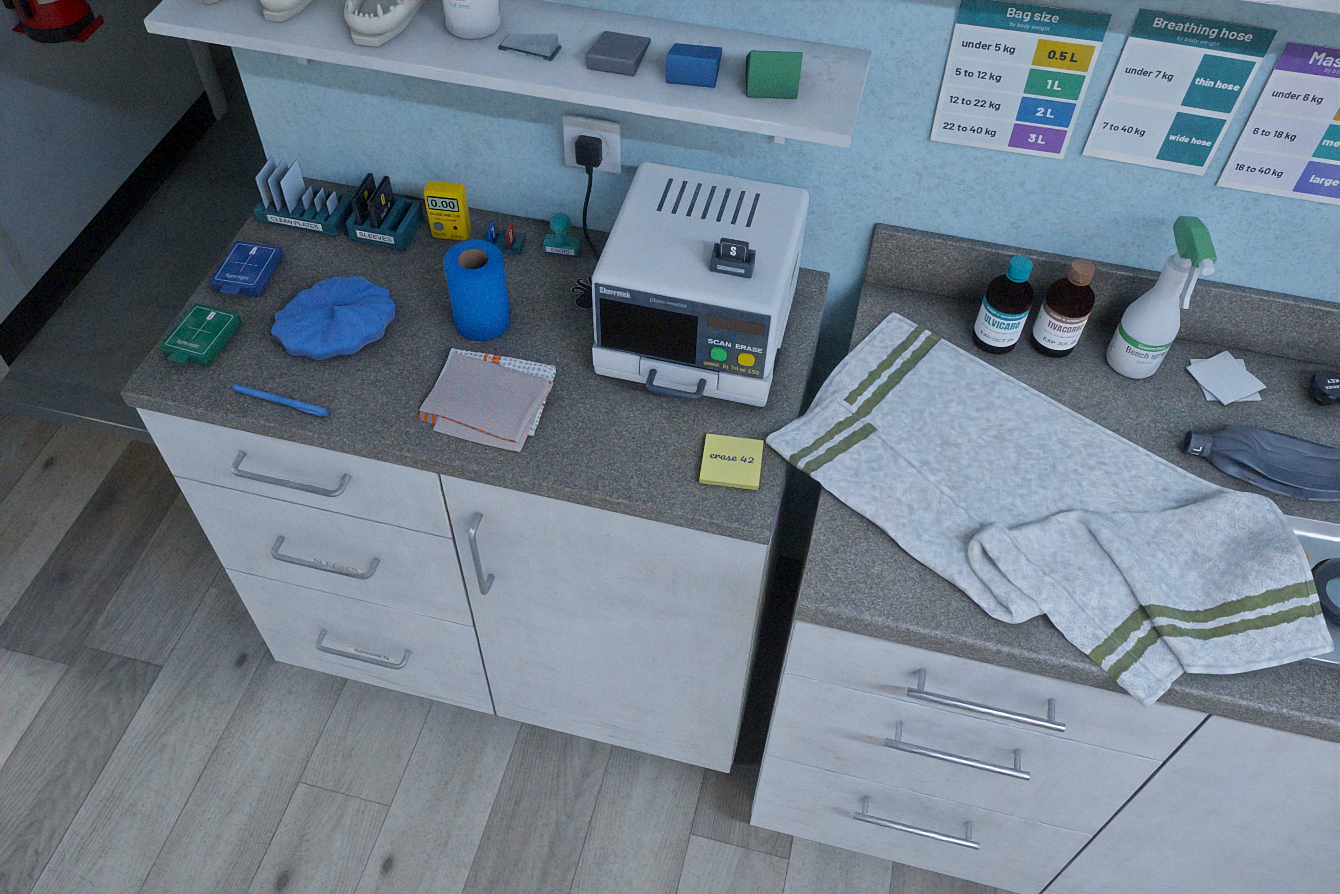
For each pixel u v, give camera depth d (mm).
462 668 1939
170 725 2154
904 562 1336
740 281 1375
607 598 1619
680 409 1493
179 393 1497
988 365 1532
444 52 1358
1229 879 1637
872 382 1510
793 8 1358
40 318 2802
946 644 1286
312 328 1529
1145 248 1497
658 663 1738
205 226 3056
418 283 1637
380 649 1964
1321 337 1512
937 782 1630
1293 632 1245
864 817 1707
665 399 1504
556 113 1568
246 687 2206
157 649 2255
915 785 1657
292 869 1989
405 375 1524
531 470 1426
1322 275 1461
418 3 1398
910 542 1341
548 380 1492
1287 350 1543
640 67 1344
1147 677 1237
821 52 1370
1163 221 1458
